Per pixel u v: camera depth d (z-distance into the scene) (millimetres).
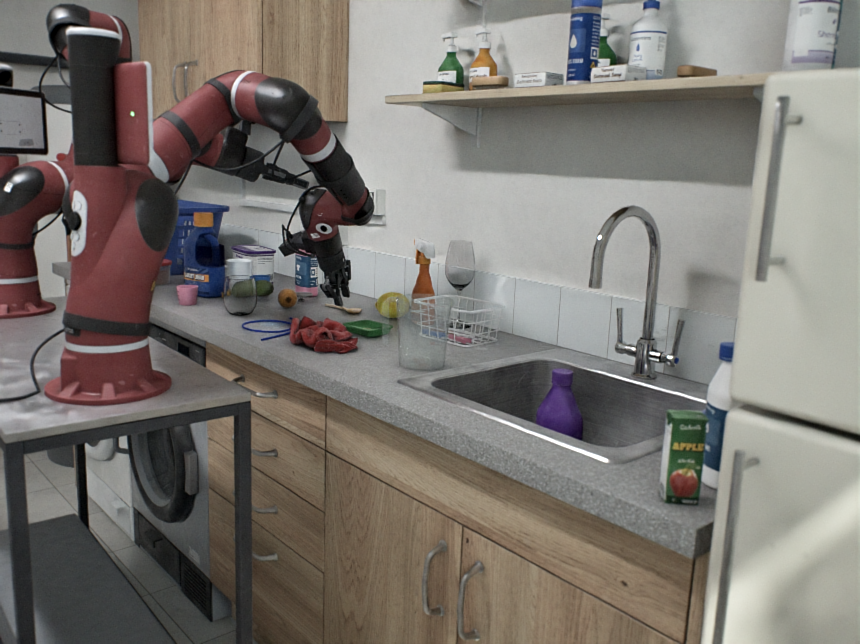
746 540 892
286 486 1819
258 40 2258
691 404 1511
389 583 1539
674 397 1538
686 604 1027
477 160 2077
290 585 1852
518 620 1271
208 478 2151
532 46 1896
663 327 1680
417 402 1419
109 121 1290
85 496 2364
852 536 802
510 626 1287
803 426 842
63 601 1791
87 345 1321
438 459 1386
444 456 1373
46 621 1714
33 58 3348
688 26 1583
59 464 3359
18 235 1928
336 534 1672
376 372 1607
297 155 2752
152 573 2526
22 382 1417
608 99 1635
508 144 1987
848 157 769
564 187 1864
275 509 1862
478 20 2007
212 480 2132
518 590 1264
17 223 1911
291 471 1794
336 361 1682
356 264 2521
